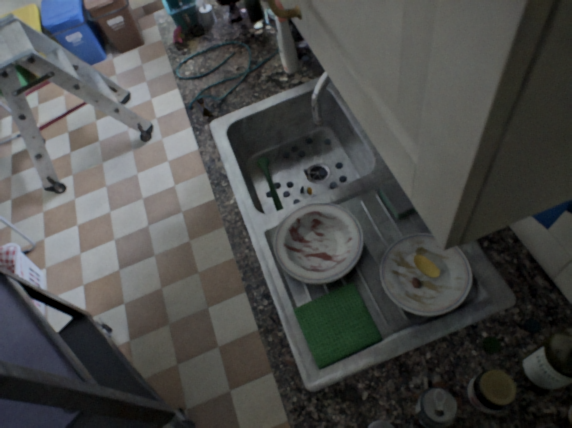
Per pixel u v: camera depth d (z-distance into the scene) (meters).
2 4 2.958
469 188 0.343
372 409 0.848
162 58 3.035
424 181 0.415
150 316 2.027
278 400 1.734
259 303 1.004
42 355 1.289
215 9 1.651
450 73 0.291
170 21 1.664
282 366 0.921
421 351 0.886
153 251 2.214
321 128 1.469
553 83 0.262
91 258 2.260
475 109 0.279
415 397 0.845
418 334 0.902
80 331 1.837
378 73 0.421
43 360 1.280
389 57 0.380
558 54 0.240
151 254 2.205
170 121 2.689
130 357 1.941
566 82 0.266
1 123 2.981
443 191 0.381
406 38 0.338
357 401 0.860
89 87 2.233
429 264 0.964
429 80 0.323
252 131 1.380
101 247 2.285
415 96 0.372
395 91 0.398
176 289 2.075
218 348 1.890
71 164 2.653
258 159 1.401
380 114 0.462
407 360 0.882
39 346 1.306
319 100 0.937
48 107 2.980
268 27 1.535
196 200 2.332
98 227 2.358
